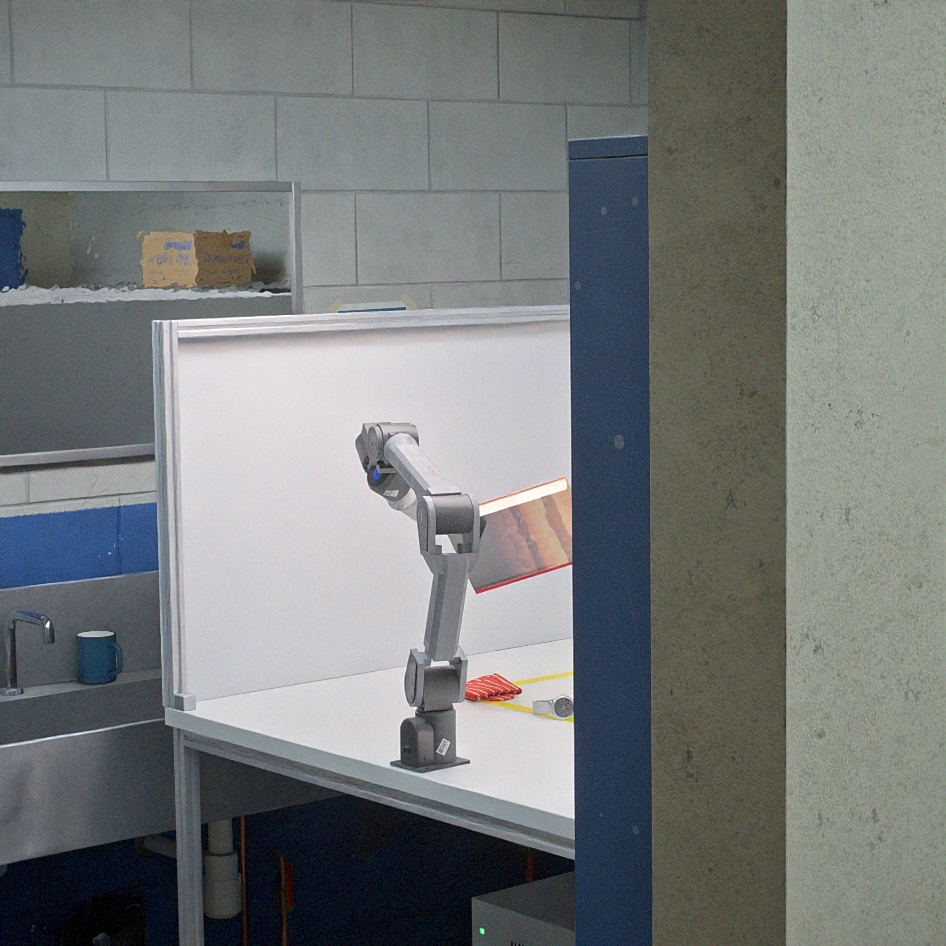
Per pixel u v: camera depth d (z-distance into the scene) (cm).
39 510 451.1
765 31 160.8
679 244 169.1
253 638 415.1
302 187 484.9
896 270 168.4
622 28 539.1
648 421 221.8
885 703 171.3
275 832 493.1
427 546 344.0
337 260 492.1
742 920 169.6
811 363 163.4
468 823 343.0
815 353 163.5
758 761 167.0
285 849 495.1
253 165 476.7
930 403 172.0
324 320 416.6
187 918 405.4
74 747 408.5
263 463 413.7
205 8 466.5
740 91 163.1
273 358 413.5
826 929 169.0
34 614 434.5
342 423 424.6
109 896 457.1
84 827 411.0
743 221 163.9
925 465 172.2
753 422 164.7
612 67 538.0
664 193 169.9
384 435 366.7
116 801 414.9
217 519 408.1
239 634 413.1
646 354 221.3
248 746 384.5
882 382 168.4
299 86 482.5
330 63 487.1
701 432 168.8
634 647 225.9
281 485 416.7
